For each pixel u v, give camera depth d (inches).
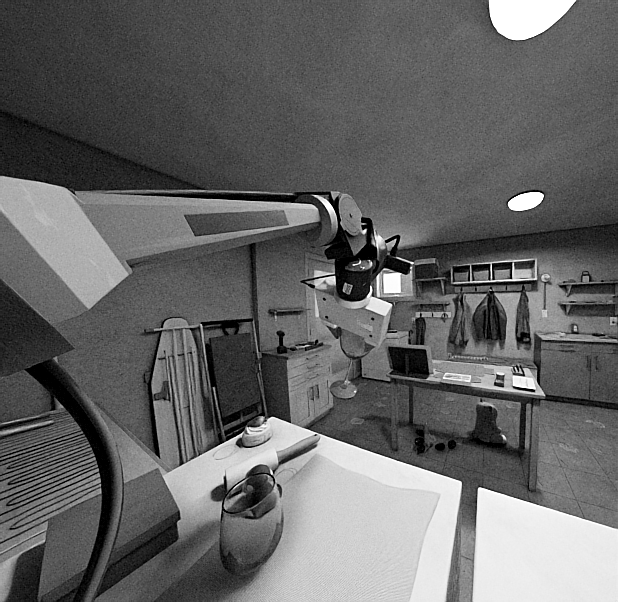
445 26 26.64
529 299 118.18
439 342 142.33
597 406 96.15
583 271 106.62
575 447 69.64
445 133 45.41
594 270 104.60
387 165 56.45
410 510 15.04
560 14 23.72
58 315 2.43
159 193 5.37
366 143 48.09
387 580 11.00
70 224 2.74
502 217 93.32
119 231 3.32
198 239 4.39
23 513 17.69
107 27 24.97
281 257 87.96
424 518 14.42
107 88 32.40
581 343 95.73
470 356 131.18
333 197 8.82
